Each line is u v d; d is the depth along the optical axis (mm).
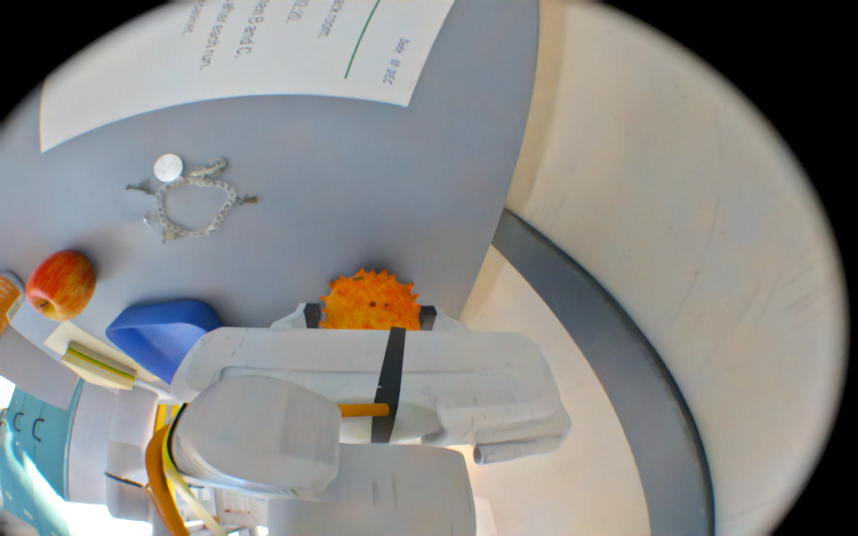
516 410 101
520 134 115
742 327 51
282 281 220
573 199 166
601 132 96
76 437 367
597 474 161
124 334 203
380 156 131
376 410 81
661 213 91
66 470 255
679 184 65
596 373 171
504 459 93
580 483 180
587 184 143
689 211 69
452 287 264
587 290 173
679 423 86
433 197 166
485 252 224
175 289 197
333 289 195
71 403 411
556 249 206
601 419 173
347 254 206
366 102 93
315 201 156
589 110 89
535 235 224
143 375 333
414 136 119
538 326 265
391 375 103
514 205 252
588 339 179
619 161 100
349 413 76
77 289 116
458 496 60
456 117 106
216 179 121
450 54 58
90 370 226
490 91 84
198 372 104
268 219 161
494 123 109
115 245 133
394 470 61
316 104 90
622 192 114
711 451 57
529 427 106
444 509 54
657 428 104
